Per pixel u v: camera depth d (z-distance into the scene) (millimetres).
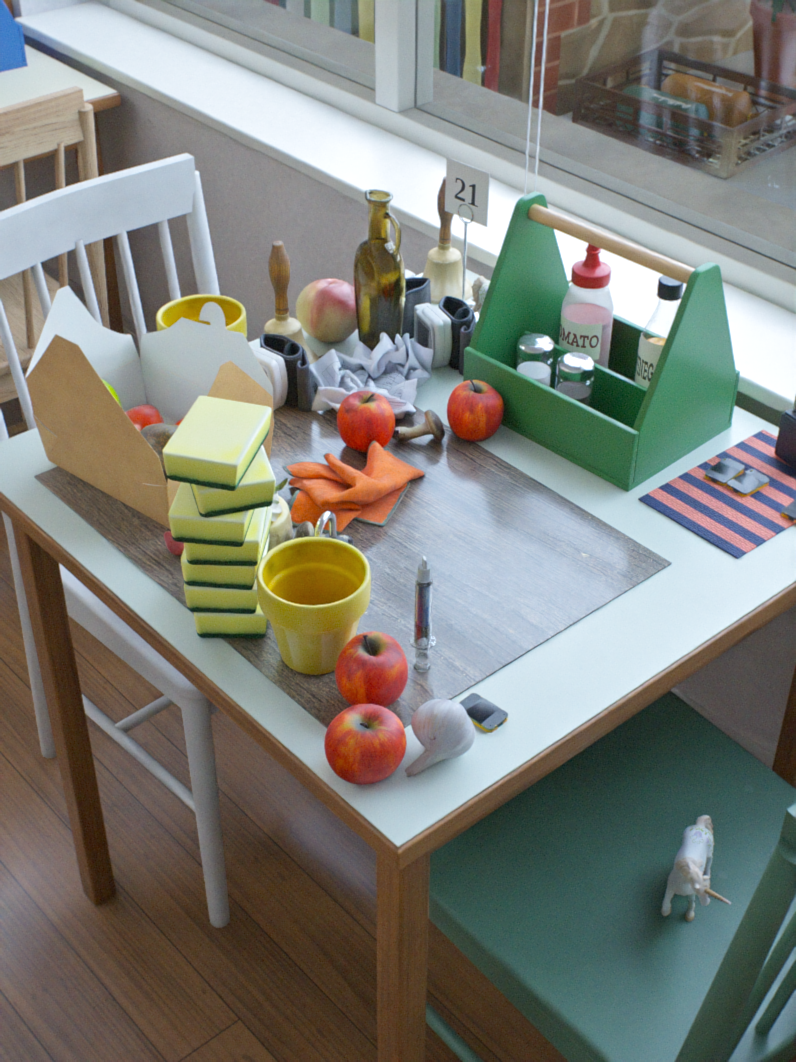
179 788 1950
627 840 1560
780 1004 1327
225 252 2541
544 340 1651
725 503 1554
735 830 1572
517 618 1402
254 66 2530
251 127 2327
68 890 2073
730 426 1676
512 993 1474
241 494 1268
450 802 1216
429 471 1600
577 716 1298
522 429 1658
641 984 1415
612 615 1410
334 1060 1858
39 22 2738
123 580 1450
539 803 1602
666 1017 1386
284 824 2173
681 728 1696
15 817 2182
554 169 2116
